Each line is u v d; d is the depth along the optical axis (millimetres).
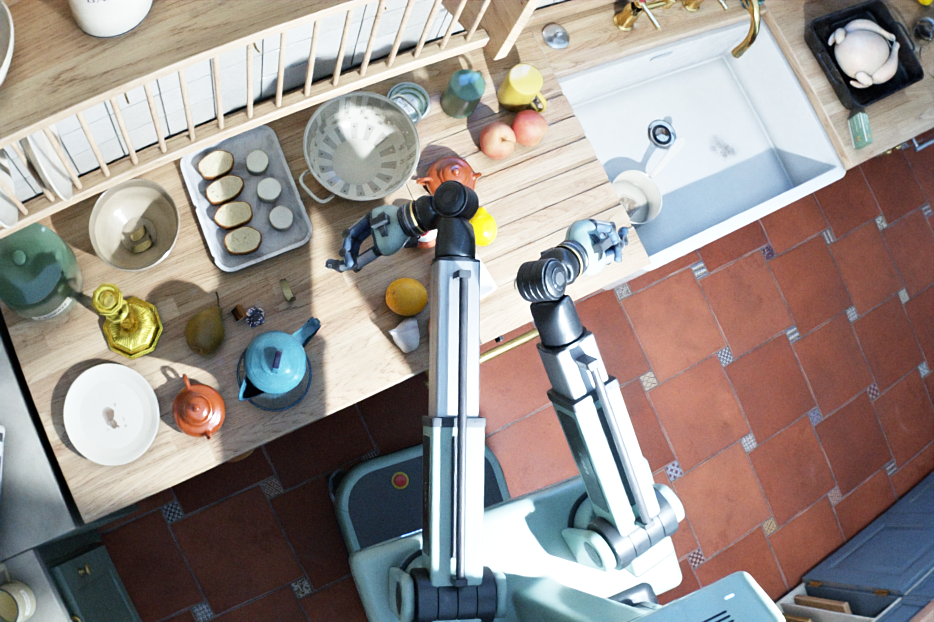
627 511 1366
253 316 1662
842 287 3099
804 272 3064
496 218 1824
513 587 1493
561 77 1977
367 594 1434
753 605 902
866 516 2945
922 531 2492
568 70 1940
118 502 1531
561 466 2700
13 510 1480
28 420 1523
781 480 2881
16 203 1046
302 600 2432
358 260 1447
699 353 2891
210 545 2399
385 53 1772
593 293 2838
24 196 1522
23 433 1515
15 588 1392
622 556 1368
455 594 1291
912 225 3260
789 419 2932
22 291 1370
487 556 1494
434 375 1349
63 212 1606
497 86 1886
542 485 2673
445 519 1306
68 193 1083
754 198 2304
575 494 1554
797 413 2945
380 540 2269
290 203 1722
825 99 2121
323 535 2486
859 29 2108
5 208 1061
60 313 1510
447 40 1271
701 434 2837
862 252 3157
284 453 2506
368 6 1514
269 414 1637
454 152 1830
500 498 2369
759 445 2885
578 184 1886
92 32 836
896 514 2767
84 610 1694
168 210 1621
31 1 837
